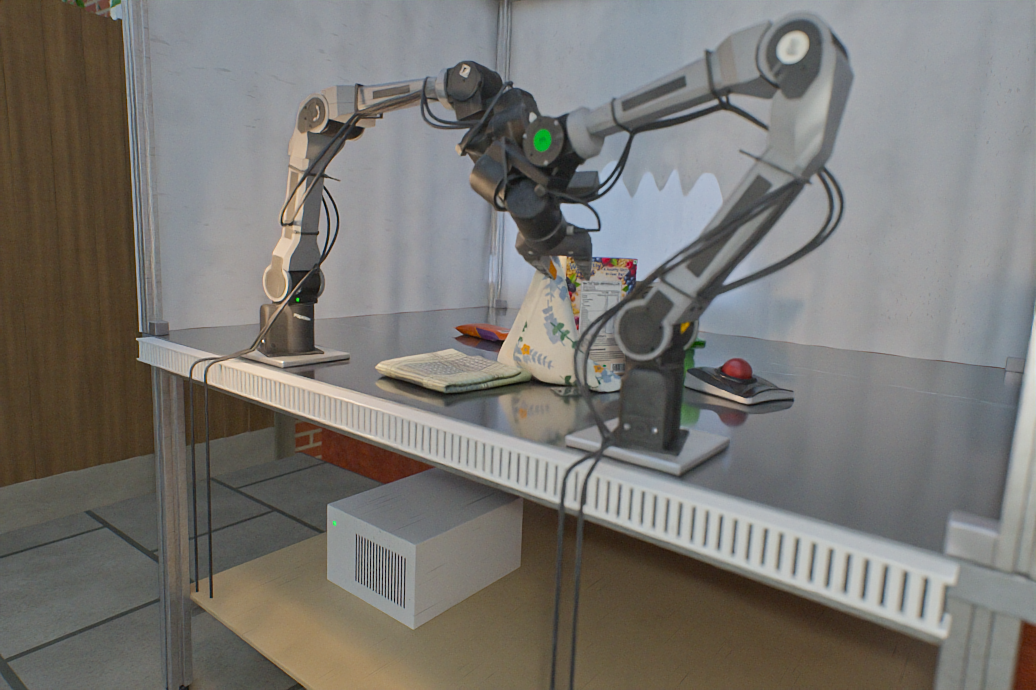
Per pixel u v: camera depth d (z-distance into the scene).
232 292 1.480
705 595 1.519
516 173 0.779
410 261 1.904
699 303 0.660
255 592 1.452
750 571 0.588
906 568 0.473
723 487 0.602
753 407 0.918
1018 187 1.321
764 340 1.629
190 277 1.410
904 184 1.441
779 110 0.568
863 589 0.496
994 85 1.329
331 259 1.678
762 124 0.636
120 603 1.801
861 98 1.470
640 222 1.843
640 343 0.666
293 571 1.547
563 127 0.717
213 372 1.104
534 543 1.741
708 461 0.674
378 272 1.810
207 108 1.392
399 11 1.753
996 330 1.365
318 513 2.420
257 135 1.486
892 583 0.480
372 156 1.748
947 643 0.497
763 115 1.610
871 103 1.457
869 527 0.528
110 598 1.824
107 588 1.873
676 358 0.696
